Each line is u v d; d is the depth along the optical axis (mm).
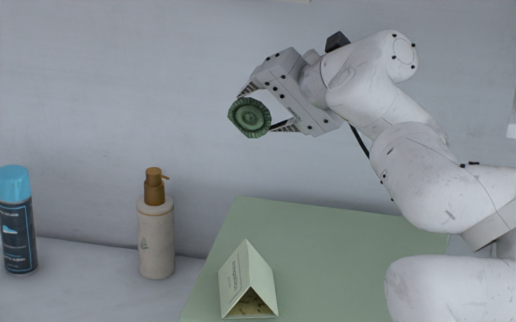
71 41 2210
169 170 2314
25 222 2284
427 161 1603
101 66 2225
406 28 2073
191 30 2153
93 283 2329
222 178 2301
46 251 2401
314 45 2122
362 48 1846
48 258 2385
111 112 2272
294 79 1928
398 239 2154
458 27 2055
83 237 2436
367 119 1805
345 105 1791
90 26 2187
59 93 2272
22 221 2279
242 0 2104
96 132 2301
